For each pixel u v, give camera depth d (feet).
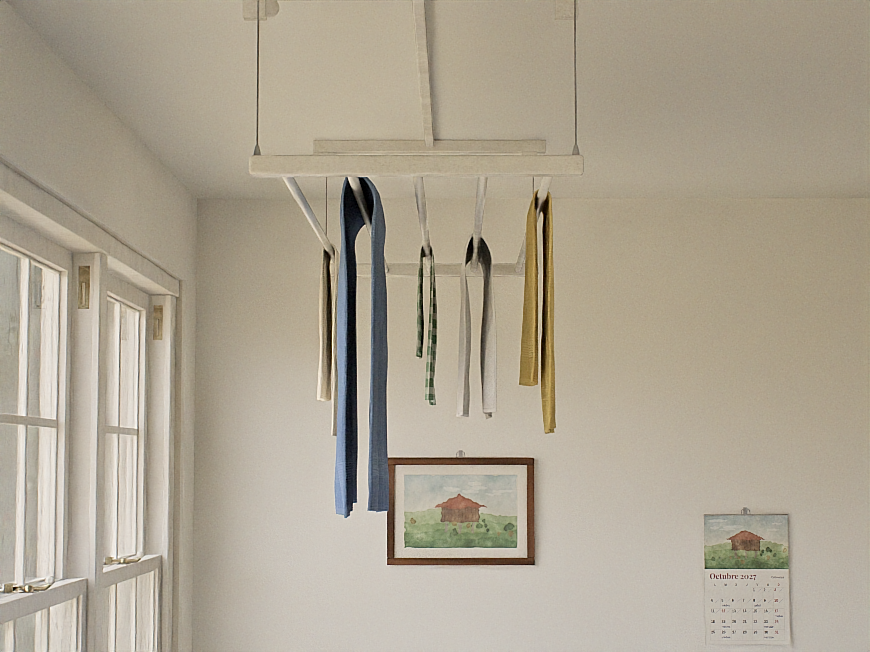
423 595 17.203
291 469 17.313
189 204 17.041
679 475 17.274
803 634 17.140
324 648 17.171
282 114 13.322
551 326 10.320
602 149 14.799
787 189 16.947
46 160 11.068
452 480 17.258
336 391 12.899
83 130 12.172
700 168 15.747
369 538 17.252
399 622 17.184
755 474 17.268
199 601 17.218
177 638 16.542
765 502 17.245
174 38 10.947
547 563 17.217
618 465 17.287
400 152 14.386
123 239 13.775
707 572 17.164
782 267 17.429
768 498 17.248
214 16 10.410
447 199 17.514
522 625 17.171
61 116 11.491
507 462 17.243
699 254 17.447
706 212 17.480
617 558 17.215
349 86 12.336
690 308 17.405
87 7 10.205
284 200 17.528
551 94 12.601
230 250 17.492
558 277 17.441
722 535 17.192
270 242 17.495
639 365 17.364
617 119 13.513
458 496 17.245
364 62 11.600
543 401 10.844
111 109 13.136
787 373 17.345
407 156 9.361
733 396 17.331
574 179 16.355
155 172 15.103
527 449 17.308
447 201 17.512
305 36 10.896
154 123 13.674
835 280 17.414
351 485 10.785
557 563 17.216
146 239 14.660
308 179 16.358
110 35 10.871
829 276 17.417
